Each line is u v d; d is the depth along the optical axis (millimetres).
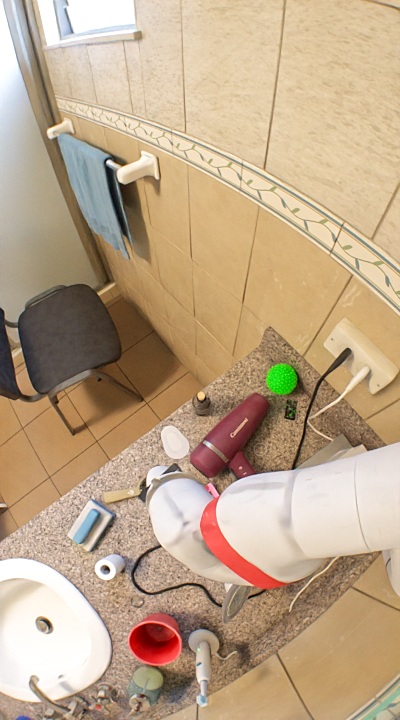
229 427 623
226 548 240
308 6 155
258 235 540
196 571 288
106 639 476
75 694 398
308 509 193
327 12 150
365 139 256
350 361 501
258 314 727
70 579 544
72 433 1496
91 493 634
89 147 679
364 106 224
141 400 1593
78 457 1476
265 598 531
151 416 1571
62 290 1319
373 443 597
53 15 428
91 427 1544
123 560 566
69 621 590
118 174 609
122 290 1790
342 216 365
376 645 262
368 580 438
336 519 177
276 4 173
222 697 343
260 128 359
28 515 1333
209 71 329
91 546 565
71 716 318
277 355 733
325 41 186
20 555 559
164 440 687
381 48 151
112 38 358
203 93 375
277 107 309
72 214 1261
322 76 228
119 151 717
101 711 378
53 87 709
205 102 389
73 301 1306
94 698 361
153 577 556
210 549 254
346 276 431
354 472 187
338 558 561
